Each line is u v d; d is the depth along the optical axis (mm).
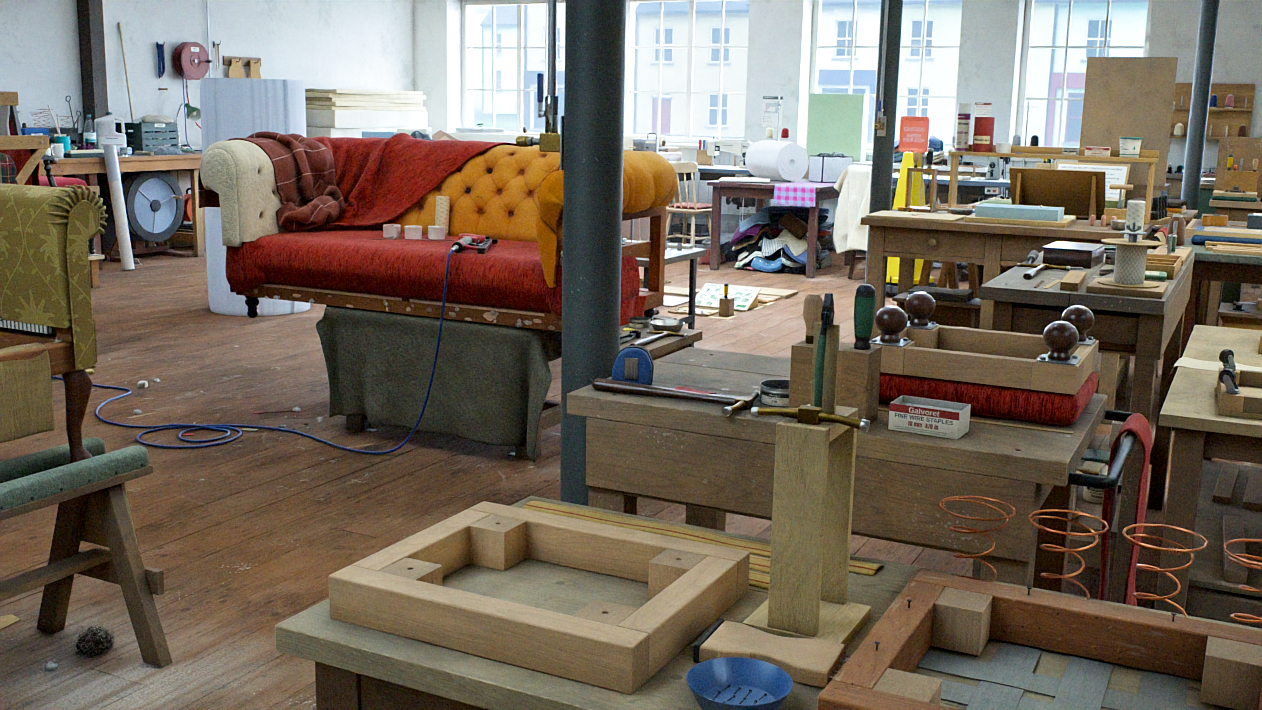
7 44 9456
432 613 1532
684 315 8079
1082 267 3641
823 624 1589
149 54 10661
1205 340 4011
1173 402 3123
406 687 1550
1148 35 10753
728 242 11059
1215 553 3339
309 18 12363
